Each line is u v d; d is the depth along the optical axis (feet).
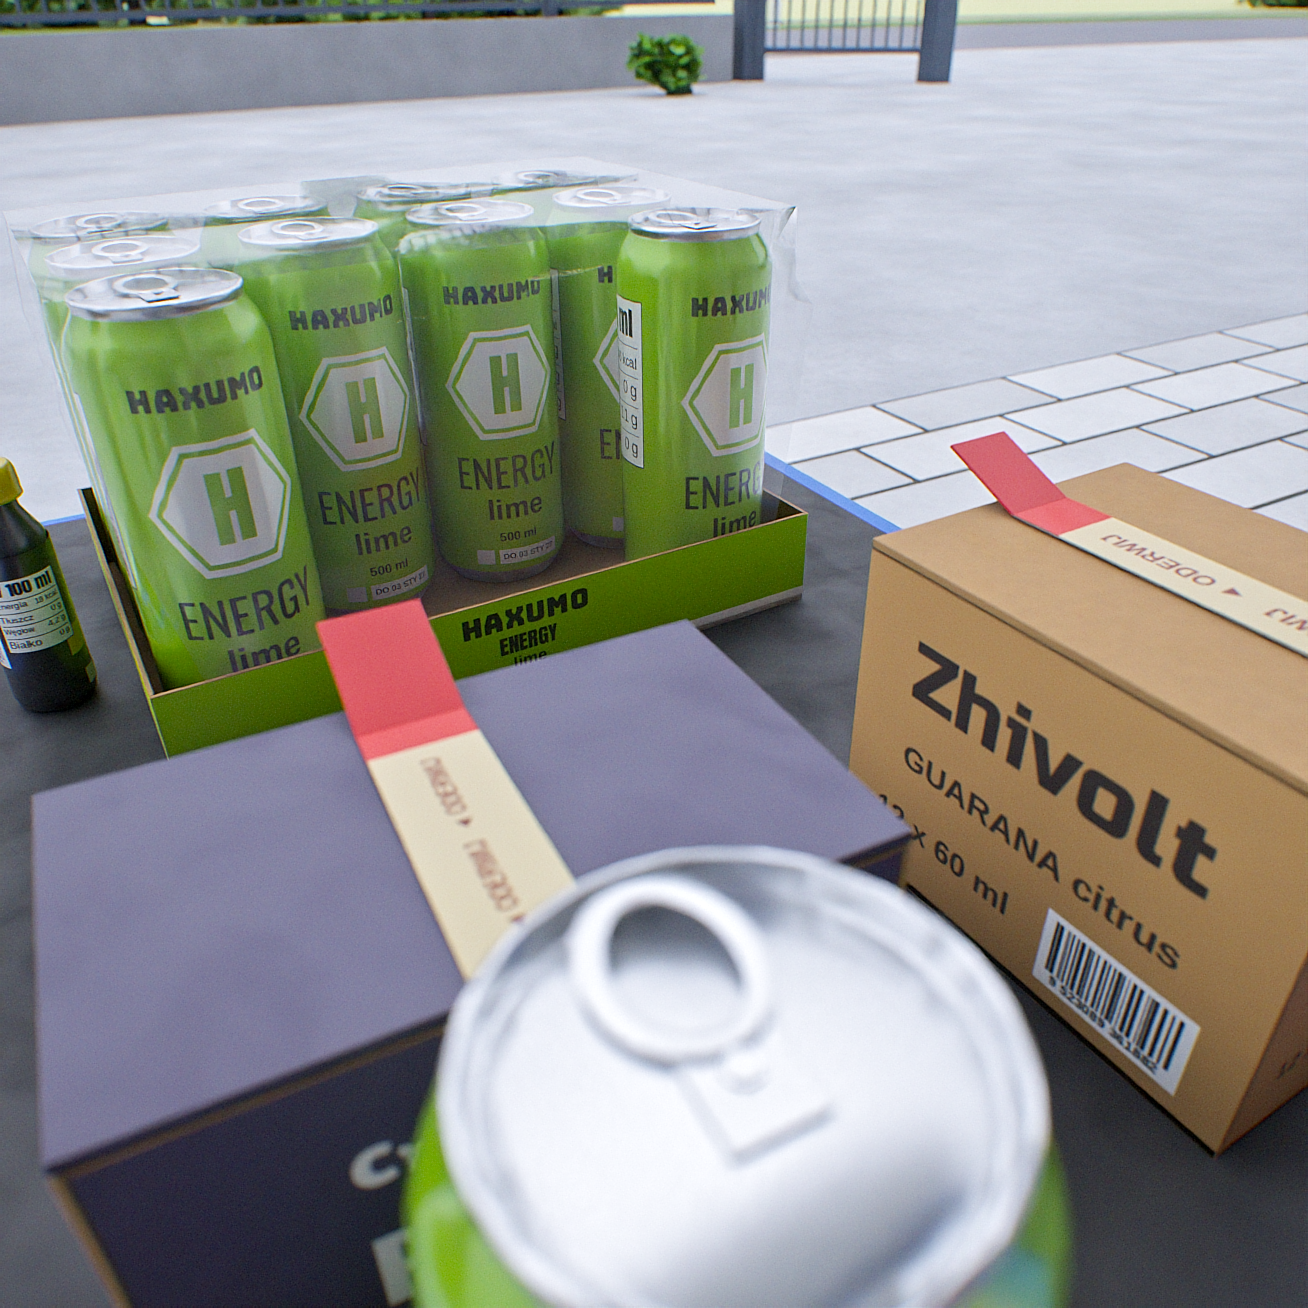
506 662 1.456
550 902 0.381
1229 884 0.792
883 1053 0.337
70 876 0.632
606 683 0.801
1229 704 0.792
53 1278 0.809
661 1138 0.313
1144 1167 0.877
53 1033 0.536
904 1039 0.342
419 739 0.738
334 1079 0.532
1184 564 0.971
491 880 0.622
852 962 0.369
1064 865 0.936
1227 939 0.807
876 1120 0.317
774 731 0.748
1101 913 0.914
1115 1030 0.939
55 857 0.646
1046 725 0.908
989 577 0.965
